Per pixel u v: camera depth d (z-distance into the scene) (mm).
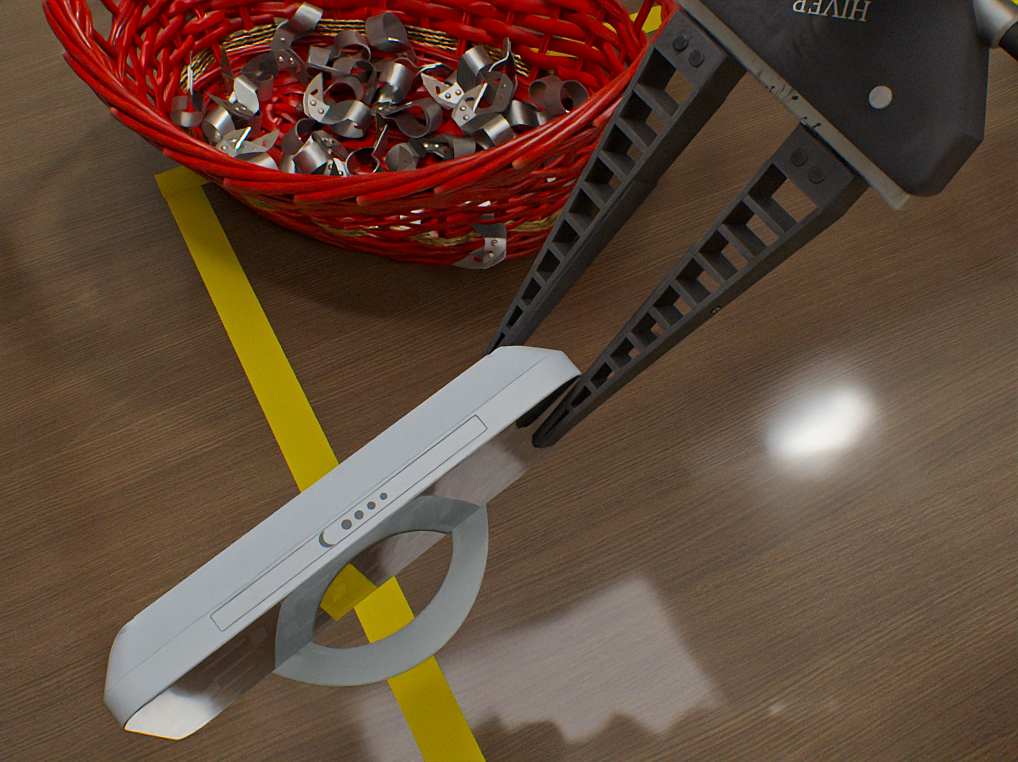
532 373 342
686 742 503
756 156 732
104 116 786
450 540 570
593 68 706
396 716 516
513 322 366
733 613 539
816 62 287
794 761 495
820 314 649
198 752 510
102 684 532
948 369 621
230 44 771
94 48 624
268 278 686
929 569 549
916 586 543
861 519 567
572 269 348
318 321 663
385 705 519
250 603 314
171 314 671
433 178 546
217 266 693
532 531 571
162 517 586
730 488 581
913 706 508
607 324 652
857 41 281
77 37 613
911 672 518
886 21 276
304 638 380
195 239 708
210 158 589
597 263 681
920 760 493
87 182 745
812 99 289
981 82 279
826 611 538
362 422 617
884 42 277
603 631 536
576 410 350
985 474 580
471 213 611
